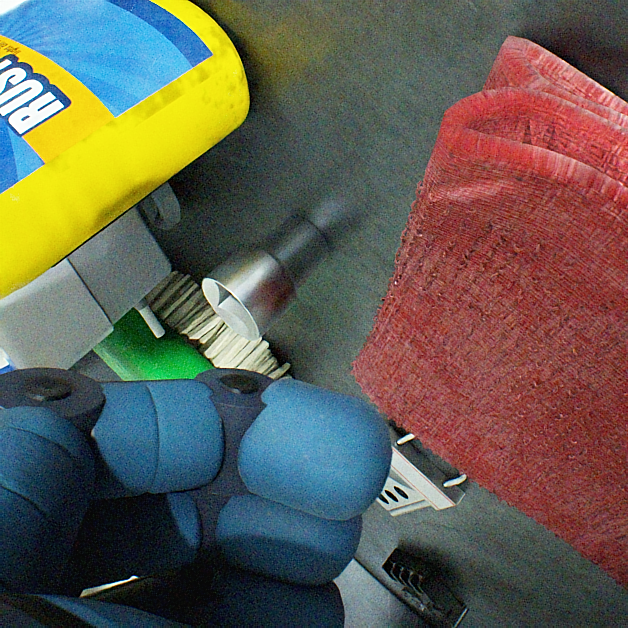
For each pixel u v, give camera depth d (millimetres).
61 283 269
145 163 202
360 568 538
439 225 164
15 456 55
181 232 361
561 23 140
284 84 219
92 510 75
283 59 212
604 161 131
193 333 374
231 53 218
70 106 187
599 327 155
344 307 282
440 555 394
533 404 192
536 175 131
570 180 129
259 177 267
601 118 130
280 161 249
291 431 75
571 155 135
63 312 269
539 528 283
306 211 257
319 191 243
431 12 162
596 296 150
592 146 131
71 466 59
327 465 73
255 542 79
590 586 284
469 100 135
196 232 346
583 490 201
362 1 175
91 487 63
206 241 344
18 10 229
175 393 76
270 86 225
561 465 201
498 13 149
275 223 280
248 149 260
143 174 203
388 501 375
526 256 157
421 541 401
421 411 227
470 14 154
